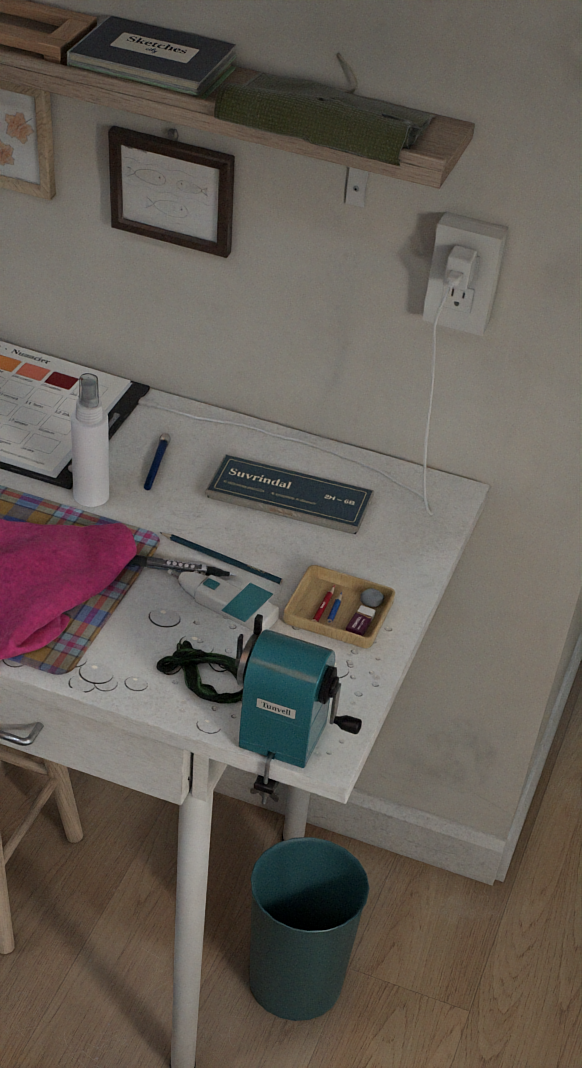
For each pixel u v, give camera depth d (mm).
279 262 1753
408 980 2227
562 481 1818
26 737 1592
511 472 1836
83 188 1780
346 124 1473
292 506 1758
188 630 1621
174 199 1735
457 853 2337
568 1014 2207
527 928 2308
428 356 1767
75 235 1830
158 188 1732
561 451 1790
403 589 1692
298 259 1741
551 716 2481
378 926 2290
